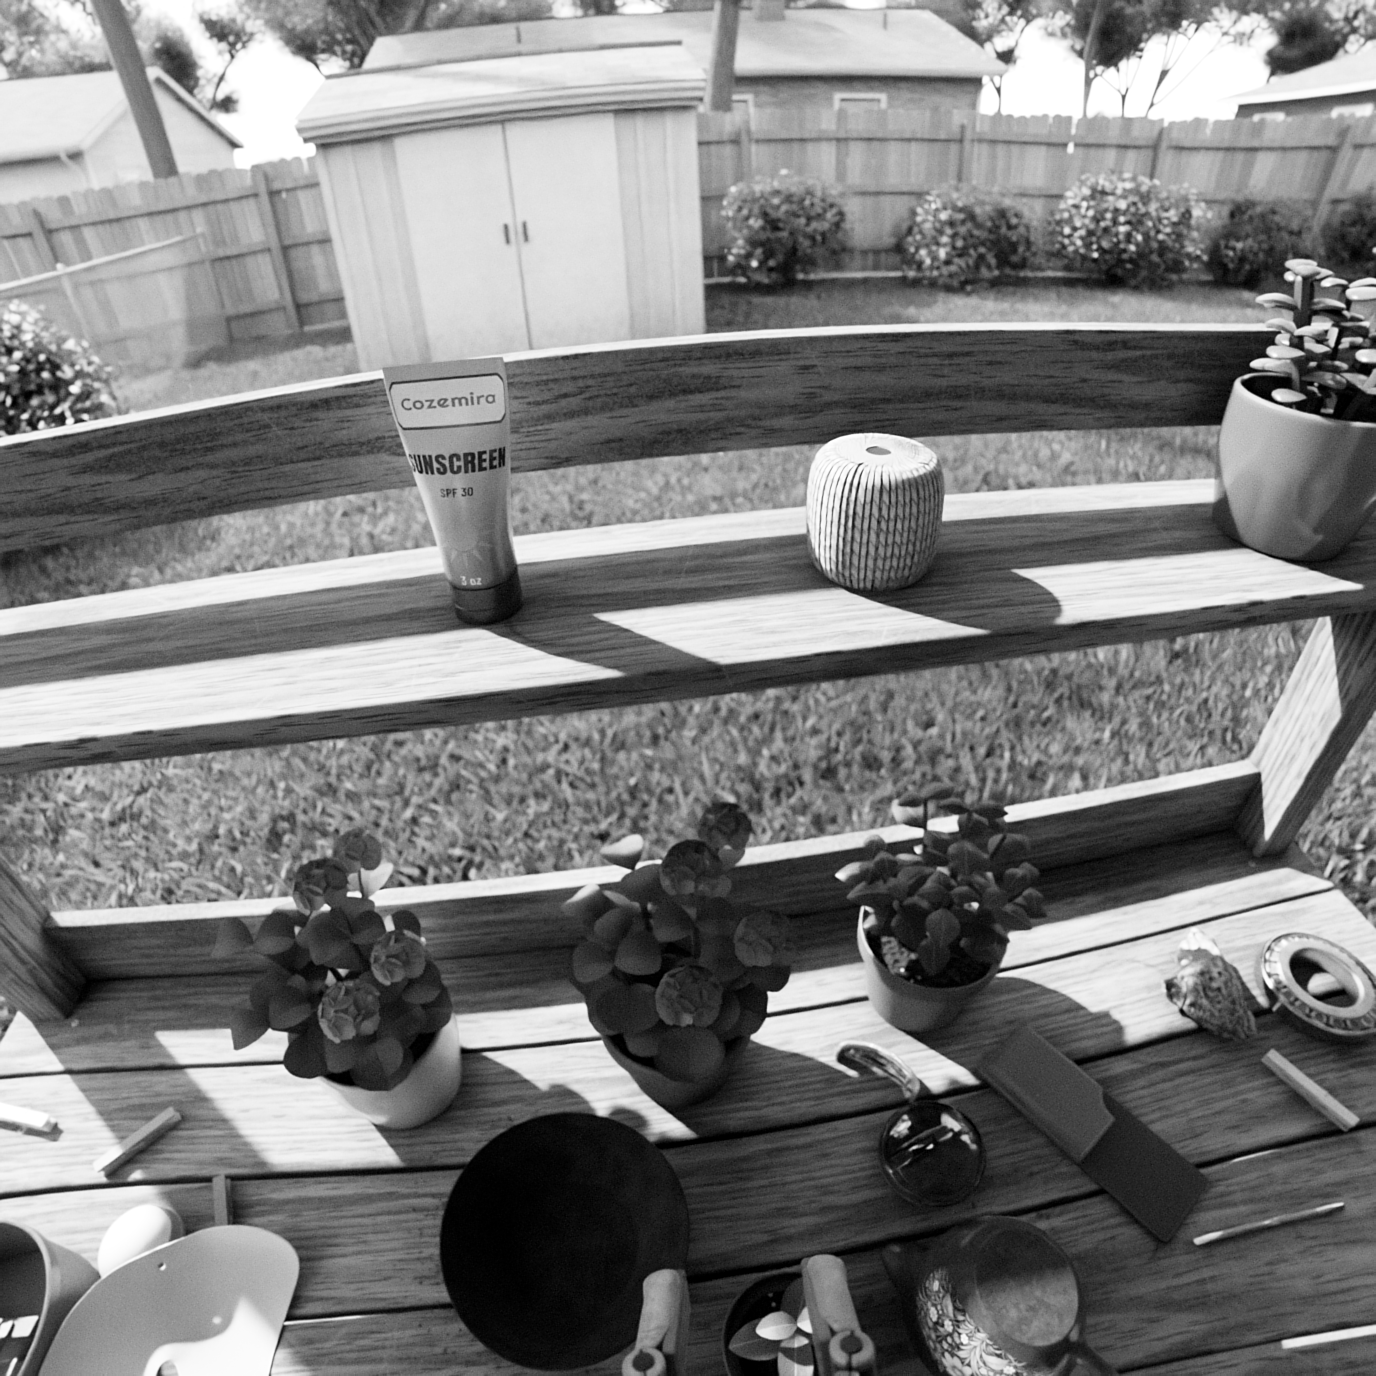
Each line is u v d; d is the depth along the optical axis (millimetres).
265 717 373
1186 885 742
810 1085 619
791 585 442
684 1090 569
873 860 593
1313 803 714
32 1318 471
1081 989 663
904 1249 498
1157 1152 535
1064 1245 494
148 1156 575
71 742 366
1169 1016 629
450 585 421
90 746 369
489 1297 478
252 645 426
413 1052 570
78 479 429
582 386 443
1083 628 401
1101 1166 533
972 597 422
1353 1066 572
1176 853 777
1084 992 661
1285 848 757
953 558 458
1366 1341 439
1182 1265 476
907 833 723
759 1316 435
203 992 708
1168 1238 487
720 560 470
